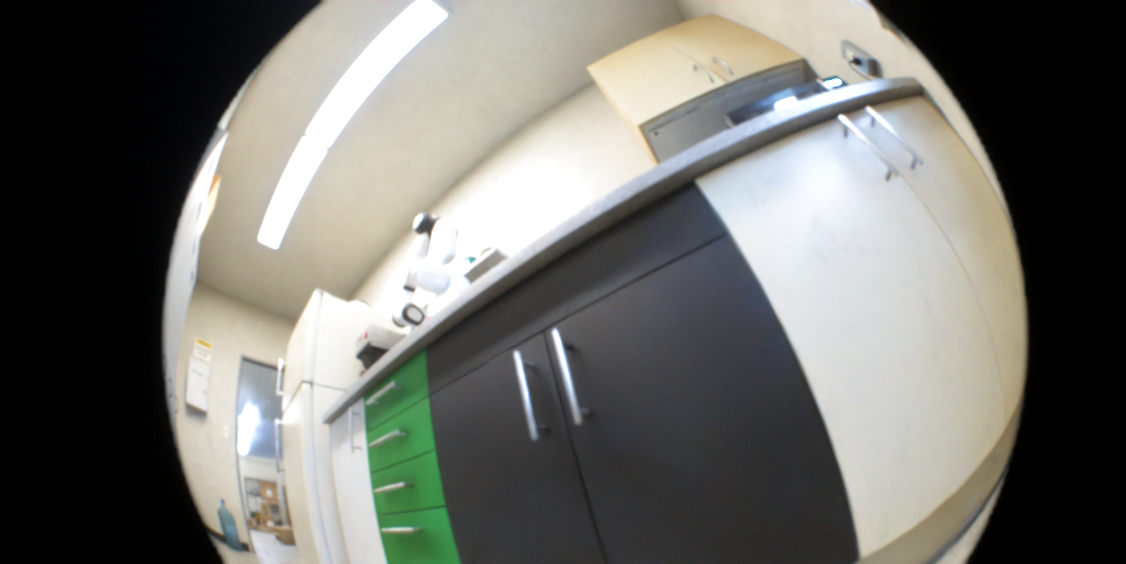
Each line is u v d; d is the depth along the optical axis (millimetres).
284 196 1504
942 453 254
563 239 636
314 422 1110
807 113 439
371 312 1679
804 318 421
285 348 2515
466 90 1601
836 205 423
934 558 211
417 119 1649
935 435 270
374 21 845
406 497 744
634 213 611
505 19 1222
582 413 530
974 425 221
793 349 432
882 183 380
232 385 1712
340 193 1853
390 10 832
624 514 476
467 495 638
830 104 413
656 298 545
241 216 1374
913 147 339
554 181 1637
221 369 1606
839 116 399
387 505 785
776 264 459
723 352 471
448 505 659
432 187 2201
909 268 341
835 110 426
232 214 1275
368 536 820
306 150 1331
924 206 329
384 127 1585
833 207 426
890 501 286
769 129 475
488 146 2060
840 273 404
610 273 602
